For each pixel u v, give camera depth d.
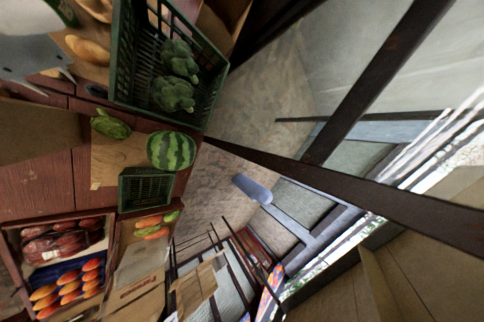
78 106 0.320
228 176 2.249
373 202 0.144
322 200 3.171
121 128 0.350
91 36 0.293
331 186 0.179
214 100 0.439
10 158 0.187
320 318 0.970
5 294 1.075
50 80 0.292
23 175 0.327
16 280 0.439
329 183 0.182
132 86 0.375
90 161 0.395
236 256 3.718
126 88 0.346
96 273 0.613
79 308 0.702
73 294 0.612
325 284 1.235
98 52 0.286
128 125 0.404
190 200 1.951
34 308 0.522
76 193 0.419
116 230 0.481
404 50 0.153
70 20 0.256
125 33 0.277
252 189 1.914
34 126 0.217
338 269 1.177
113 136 0.347
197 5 0.372
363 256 0.932
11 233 0.374
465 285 0.476
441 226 0.109
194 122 0.562
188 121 0.542
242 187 2.085
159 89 0.353
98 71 0.327
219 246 3.891
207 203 2.321
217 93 0.428
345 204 2.812
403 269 0.717
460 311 0.441
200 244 3.247
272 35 0.404
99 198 0.472
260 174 3.128
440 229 0.109
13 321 0.566
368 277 0.739
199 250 3.450
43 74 0.268
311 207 3.349
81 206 0.450
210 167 1.809
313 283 1.316
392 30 0.167
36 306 0.525
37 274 0.484
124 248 0.613
